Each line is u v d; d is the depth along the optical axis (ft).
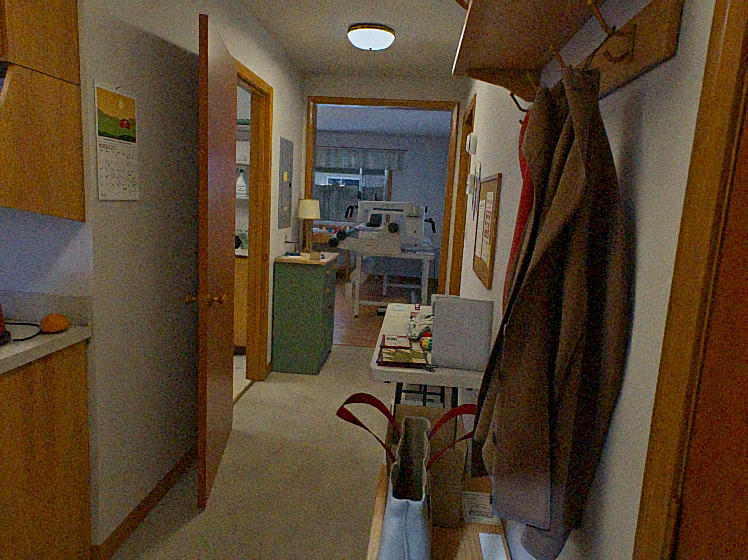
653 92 2.471
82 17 5.333
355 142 28.461
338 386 12.579
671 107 2.281
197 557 6.526
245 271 13.898
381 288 26.567
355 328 18.204
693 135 2.079
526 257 2.887
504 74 4.956
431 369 6.453
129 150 6.246
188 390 8.444
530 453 2.704
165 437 7.752
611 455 2.665
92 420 6.019
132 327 6.618
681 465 1.992
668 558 2.008
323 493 8.050
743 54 1.761
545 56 4.448
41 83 4.887
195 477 8.305
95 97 5.555
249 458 8.977
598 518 2.785
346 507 7.724
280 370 13.319
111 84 5.845
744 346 1.674
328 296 13.805
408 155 28.308
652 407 2.260
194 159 8.075
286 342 13.190
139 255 6.665
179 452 8.275
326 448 9.476
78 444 5.807
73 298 5.736
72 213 5.432
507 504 2.781
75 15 5.292
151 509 7.407
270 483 8.246
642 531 2.172
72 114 5.335
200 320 7.051
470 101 12.602
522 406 2.706
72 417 5.668
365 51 12.299
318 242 28.119
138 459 7.010
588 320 2.802
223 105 7.752
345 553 6.738
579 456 2.892
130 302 6.531
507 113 6.789
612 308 2.541
